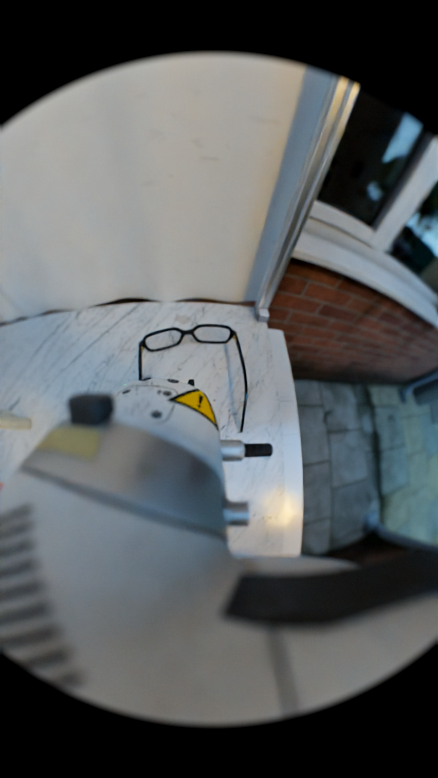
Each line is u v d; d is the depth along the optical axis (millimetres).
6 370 206
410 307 383
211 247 193
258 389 231
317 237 363
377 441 1105
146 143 58
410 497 898
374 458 1048
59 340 237
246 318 277
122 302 544
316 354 889
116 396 74
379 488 950
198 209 140
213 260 213
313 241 349
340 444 1081
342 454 1053
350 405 1208
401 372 1024
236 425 211
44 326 248
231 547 155
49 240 127
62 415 193
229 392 226
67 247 149
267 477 189
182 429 60
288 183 101
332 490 954
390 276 383
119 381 219
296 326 678
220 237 177
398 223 217
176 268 219
